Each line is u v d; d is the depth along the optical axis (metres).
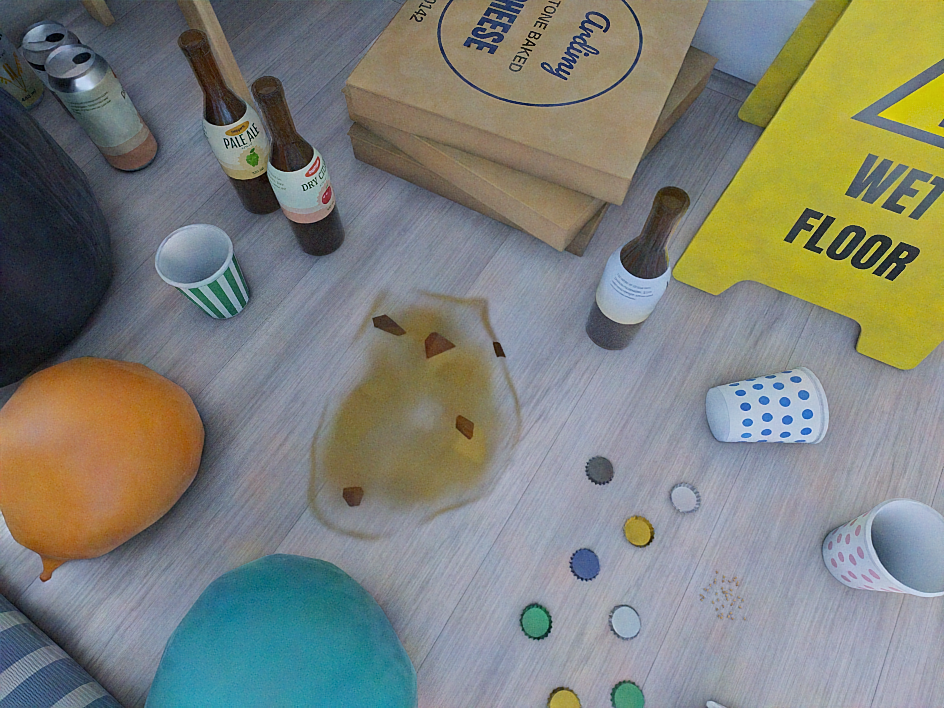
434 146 0.685
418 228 0.748
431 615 0.560
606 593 0.568
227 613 0.408
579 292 0.709
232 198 0.768
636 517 0.594
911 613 0.561
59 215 0.594
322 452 0.626
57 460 0.465
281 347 0.678
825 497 0.607
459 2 0.722
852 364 0.670
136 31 0.903
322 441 0.631
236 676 0.381
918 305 0.603
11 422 0.475
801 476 0.616
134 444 0.490
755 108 0.793
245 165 0.675
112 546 0.525
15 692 0.472
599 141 0.627
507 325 0.690
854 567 0.529
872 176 0.538
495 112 0.645
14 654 0.492
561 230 0.646
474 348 0.678
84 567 0.578
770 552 0.584
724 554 0.583
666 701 0.531
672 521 0.597
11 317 0.576
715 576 0.575
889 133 0.509
